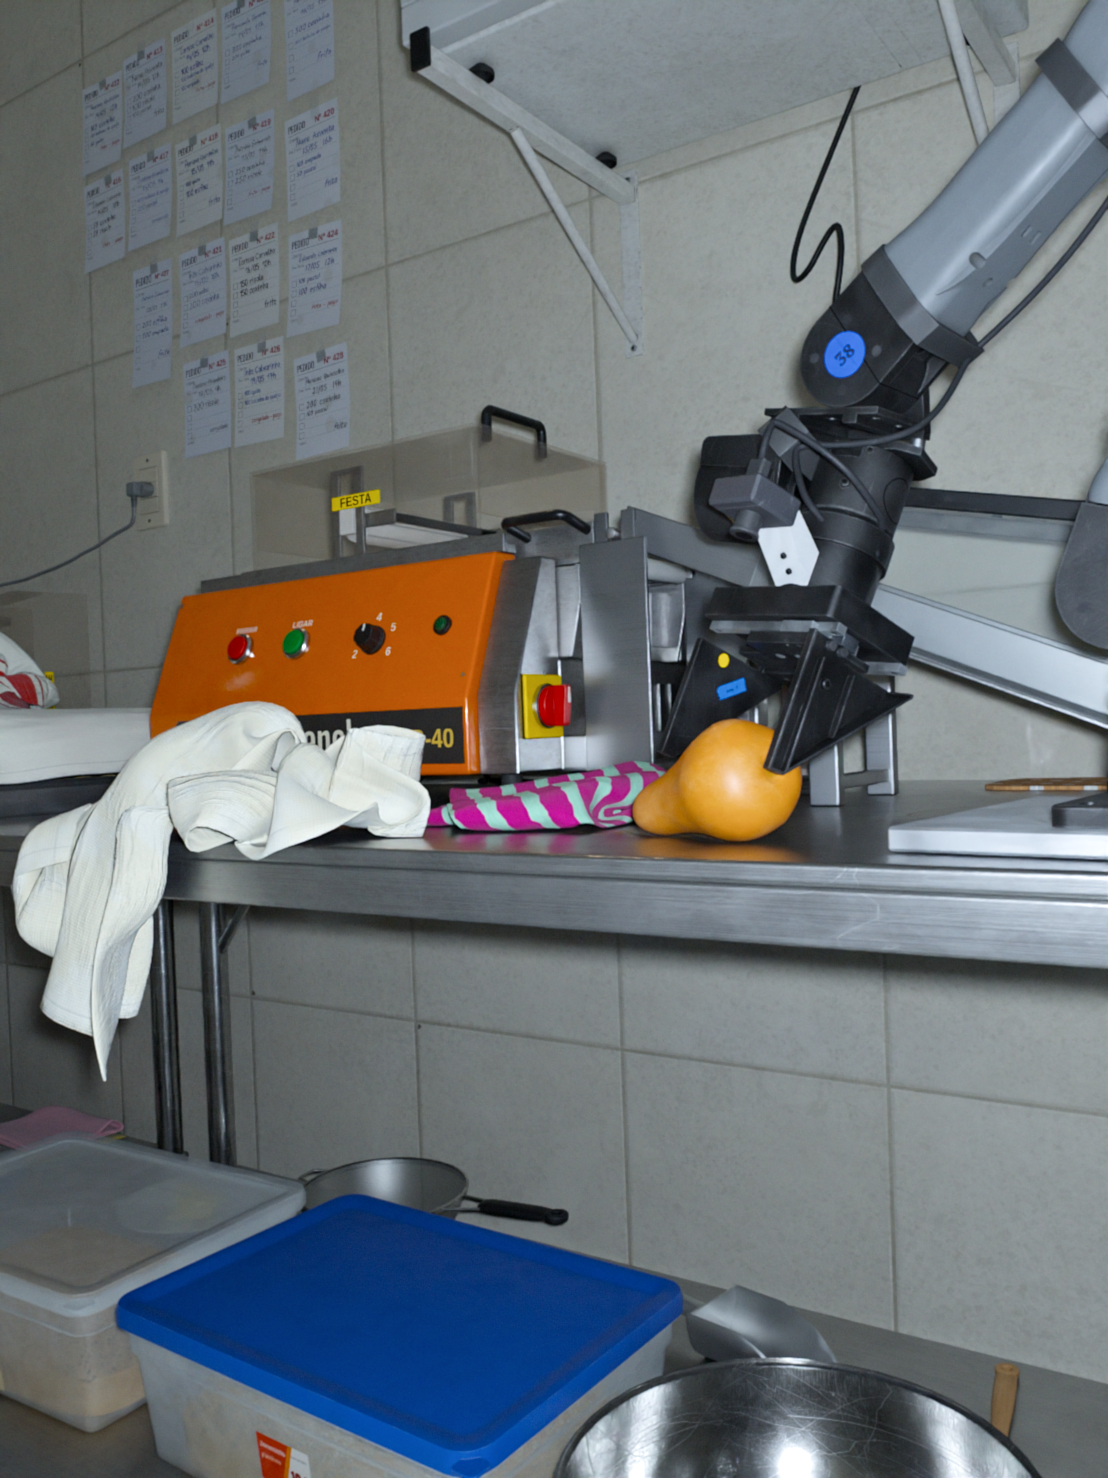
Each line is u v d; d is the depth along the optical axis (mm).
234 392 1800
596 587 977
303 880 742
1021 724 1179
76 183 2006
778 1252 1340
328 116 1677
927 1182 1243
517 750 947
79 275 2007
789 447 701
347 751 768
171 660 1193
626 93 1218
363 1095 1691
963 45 1018
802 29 1114
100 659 2002
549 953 1504
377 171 1629
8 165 2116
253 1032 1816
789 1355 1156
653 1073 1425
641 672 955
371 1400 875
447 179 1562
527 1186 1534
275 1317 1007
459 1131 1594
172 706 1167
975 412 1195
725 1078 1371
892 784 996
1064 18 1137
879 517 676
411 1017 1636
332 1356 940
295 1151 1772
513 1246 1124
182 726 839
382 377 1634
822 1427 938
